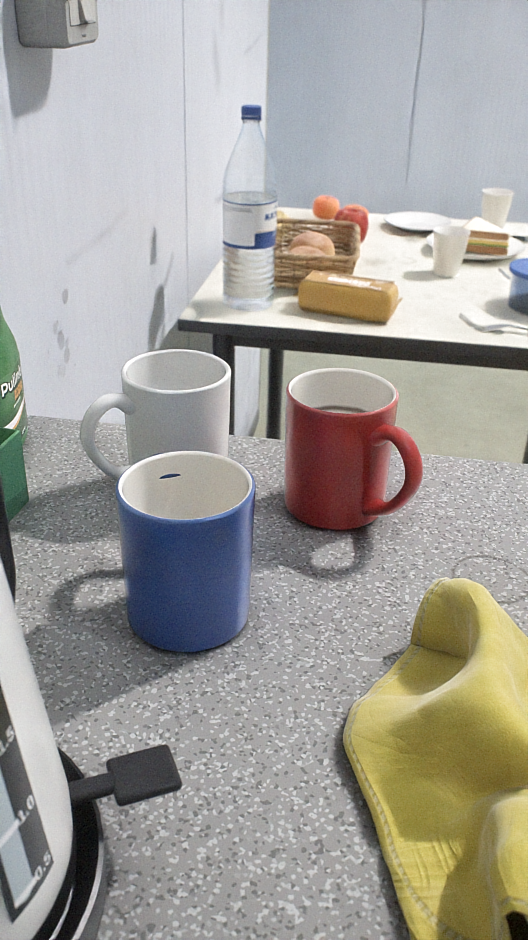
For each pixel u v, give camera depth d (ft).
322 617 1.807
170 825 1.362
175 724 1.542
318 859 1.317
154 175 4.466
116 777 1.272
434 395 9.801
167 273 4.916
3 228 2.831
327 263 5.032
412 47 12.661
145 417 2.046
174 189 4.882
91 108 3.497
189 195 5.236
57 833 1.130
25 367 3.115
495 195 6.309
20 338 3.048
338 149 13.503
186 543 1.557
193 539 1.555
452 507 2.192
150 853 1.318
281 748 1.502
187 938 1.205
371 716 1.505
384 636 1.761
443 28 12.482
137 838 1.340
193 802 1.400
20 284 3.003
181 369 2.234
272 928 1.221
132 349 4.394
